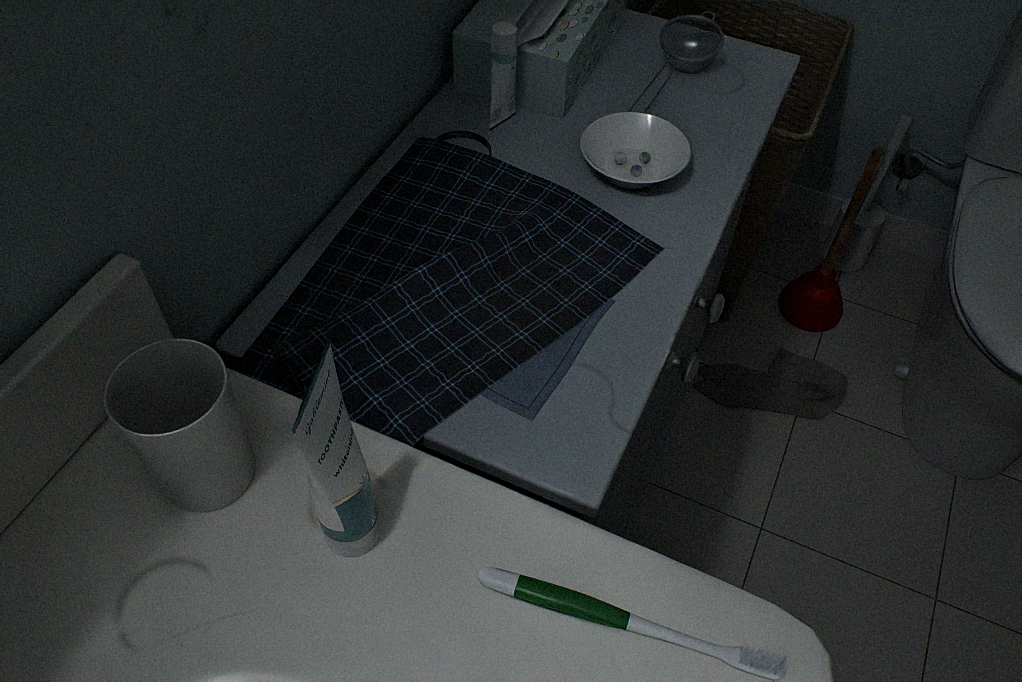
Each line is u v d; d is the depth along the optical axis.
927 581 1.437
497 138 0.890
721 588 0.527
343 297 0.747
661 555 0.540
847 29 1.637
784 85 0.962
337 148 0.809
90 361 0.557
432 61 0.928
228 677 0.487
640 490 1.329
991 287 1.255
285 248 0.787
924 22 1.565
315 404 0.426
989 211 1.361
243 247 0.725
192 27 0.577
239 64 0.635
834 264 1.697
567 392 0.690
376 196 0.829
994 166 1.506
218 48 0.608
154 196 0.601
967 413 1.415
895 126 1.736
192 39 0.581
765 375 1.676
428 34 0.897
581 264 0.777
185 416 0.565
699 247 0.797
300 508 0.555
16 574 0.521
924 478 1.563
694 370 0.895
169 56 0.566
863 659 1.353
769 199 1.484
